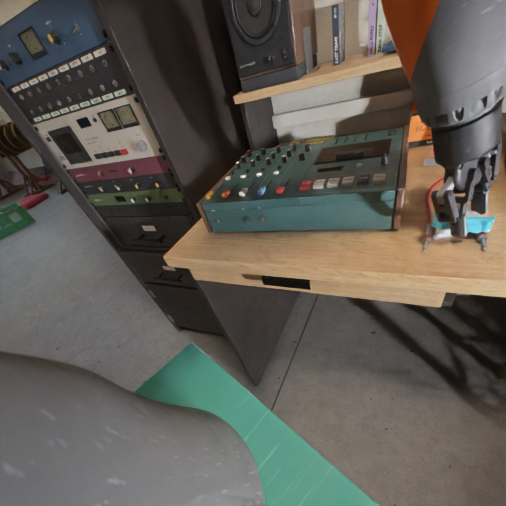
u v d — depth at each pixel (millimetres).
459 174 362
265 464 274
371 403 1042
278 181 589
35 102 751
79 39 579
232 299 914
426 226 479
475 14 241
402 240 482
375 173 505
